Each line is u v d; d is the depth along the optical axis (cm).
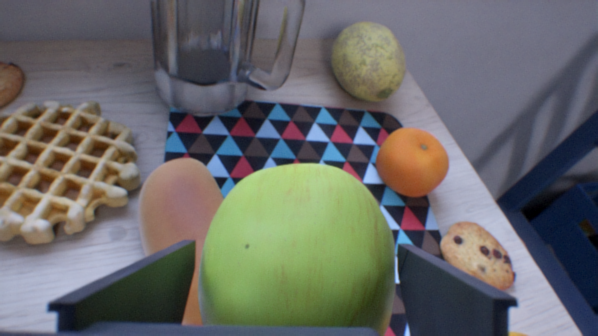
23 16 38.8
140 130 35.3
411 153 33.7
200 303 13.8
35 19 39.4
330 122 40.7
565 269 112.9
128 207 30.6
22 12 38.5
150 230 25.6
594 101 88.8
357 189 14.6
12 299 25.0
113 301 8.0
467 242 33.7
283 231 12.8
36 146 29.4
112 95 37.0
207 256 13.9
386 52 39.0
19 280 25.8
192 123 36.7
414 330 12.2
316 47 48.5
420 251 12.8
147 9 42.2
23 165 28.2
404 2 51.5
